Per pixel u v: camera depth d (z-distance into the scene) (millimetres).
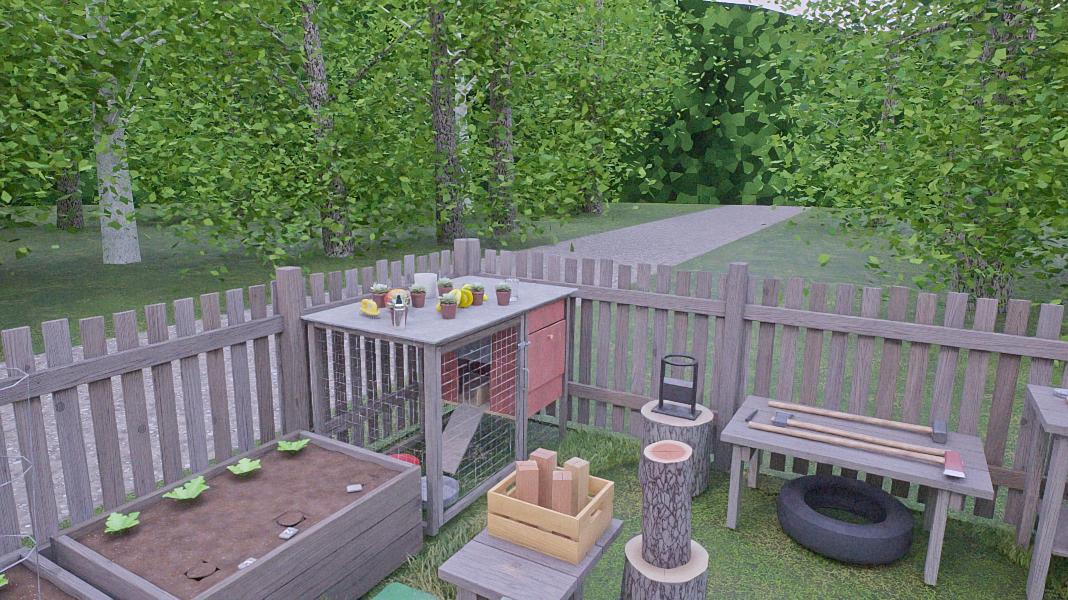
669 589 2194
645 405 3736
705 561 2310
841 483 3397
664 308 3924
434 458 3075
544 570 2156
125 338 2652
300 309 3302
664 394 3643
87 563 2257
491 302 3698
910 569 3001
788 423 3263
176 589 2149
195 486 2725
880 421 3265
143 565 2269
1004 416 3189
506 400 3862
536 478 2309
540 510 2220
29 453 2399
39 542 2463
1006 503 3250
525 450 3863
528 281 4368
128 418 2700
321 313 3376
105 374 2563
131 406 2705
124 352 2620
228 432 3122
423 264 4250
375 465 3035
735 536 3243
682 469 2214
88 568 2260
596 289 4127
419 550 3023
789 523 3151
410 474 2898
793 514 3126
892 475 2820
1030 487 3013
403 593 2691
